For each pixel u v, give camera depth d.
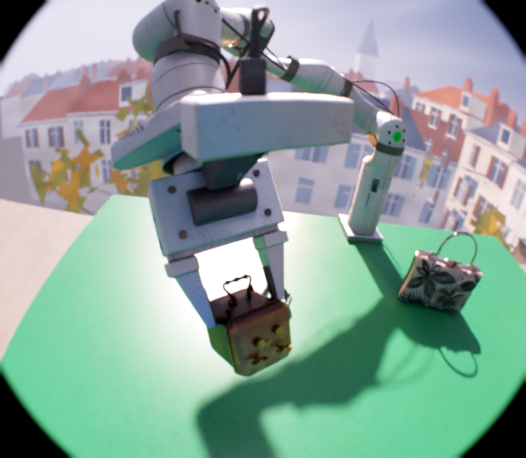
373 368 0.412
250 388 0.368
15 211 1.785
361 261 0.685
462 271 0.486
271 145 0.124
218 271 0.592
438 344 0.454
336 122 0.139
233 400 0.346
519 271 0.708
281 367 0.409
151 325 0.439
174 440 0.269
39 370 0.280
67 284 0.464
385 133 0.620
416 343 0.460
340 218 0.833
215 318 0.213
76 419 0.241
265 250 0.240
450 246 0.807
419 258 0.509
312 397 0.362
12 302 1.037
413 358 0.427
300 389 0.374
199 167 0.210
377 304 0.555
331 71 0.543
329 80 0.546
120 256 0.576
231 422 0.313
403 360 0.425
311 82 0.546
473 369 0.382
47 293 0.426
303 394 0.367
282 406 0.346
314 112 0.129
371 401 0.353
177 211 0.202
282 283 0.244
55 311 0.397
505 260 0.768
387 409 0.337
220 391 0.356
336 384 0.385
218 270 0.594
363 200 0.728
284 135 0.125
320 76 0.538
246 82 0.114
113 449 0.225
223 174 0.184
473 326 0.491
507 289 0.613
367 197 0.717
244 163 0.178
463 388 0.347
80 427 0.233
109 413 0.274
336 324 0.500
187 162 0.211
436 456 0.236
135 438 0.254
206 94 0.161
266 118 0.117
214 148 0.110
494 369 0.368
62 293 0.440
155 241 0.646
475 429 0.257
